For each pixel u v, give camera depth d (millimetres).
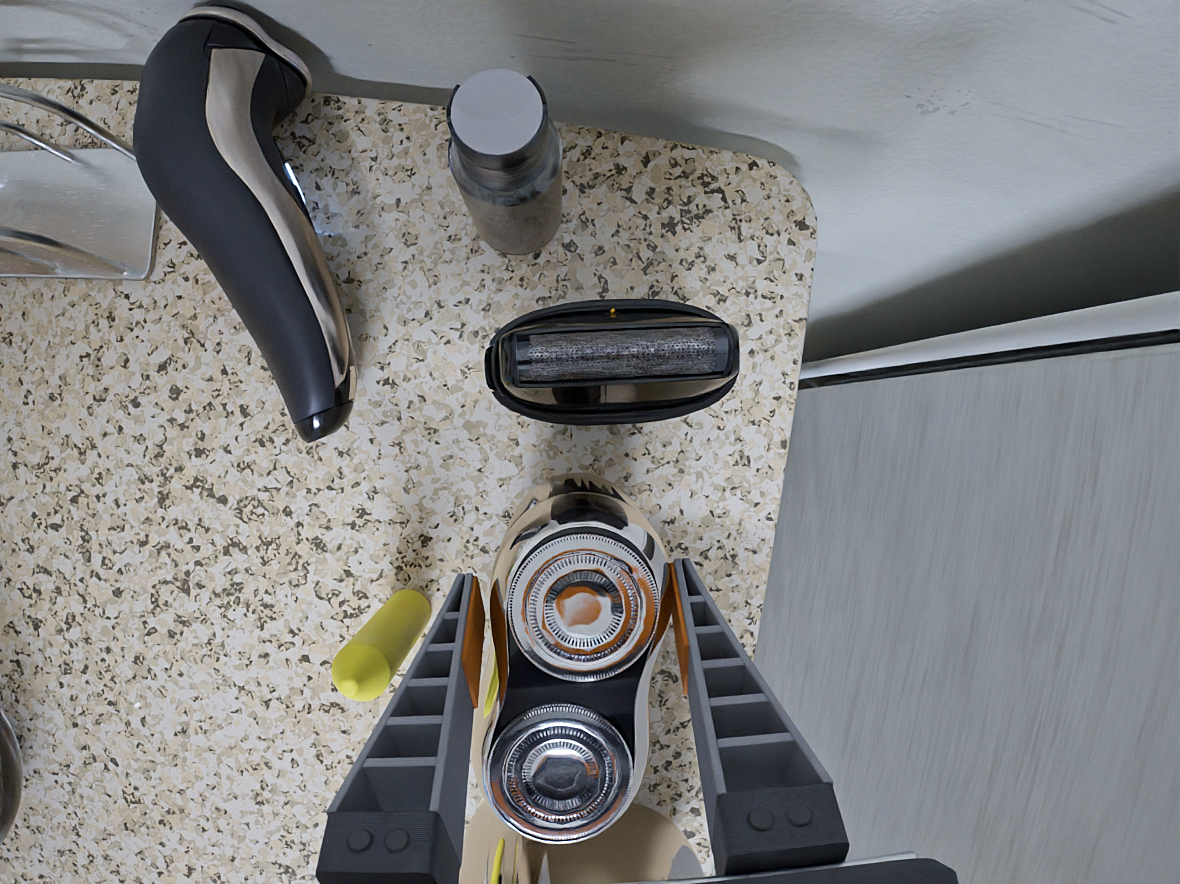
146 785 289
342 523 289
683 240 291
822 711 491
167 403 284
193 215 234
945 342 197
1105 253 355
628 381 177
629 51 246
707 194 291
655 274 291
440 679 158
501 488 292
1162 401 230
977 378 359
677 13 217
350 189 284
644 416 200
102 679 287
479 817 256
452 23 241
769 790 129
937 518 381
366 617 291
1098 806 227
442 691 158
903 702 383
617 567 175
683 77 260
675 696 298
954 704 334
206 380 284
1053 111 228
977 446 351
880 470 461
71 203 274
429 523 291
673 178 290
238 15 230
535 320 201
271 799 292
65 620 285
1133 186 269
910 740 368
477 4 226
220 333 284
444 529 291
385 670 216
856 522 487
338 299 258
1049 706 266
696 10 213
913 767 359
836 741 459
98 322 281
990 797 290
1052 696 265
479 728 180
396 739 151
